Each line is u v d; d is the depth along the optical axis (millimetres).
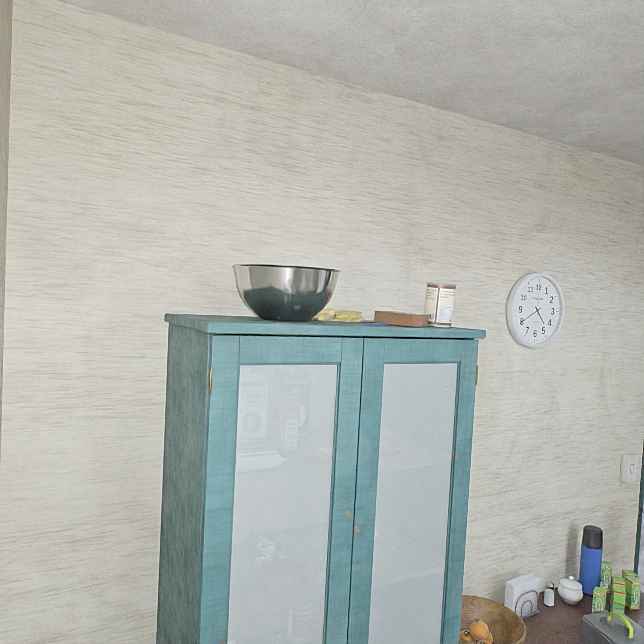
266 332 1064
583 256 2115
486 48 1322
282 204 1495
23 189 1197
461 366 1329
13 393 1213
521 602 1913
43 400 1242
